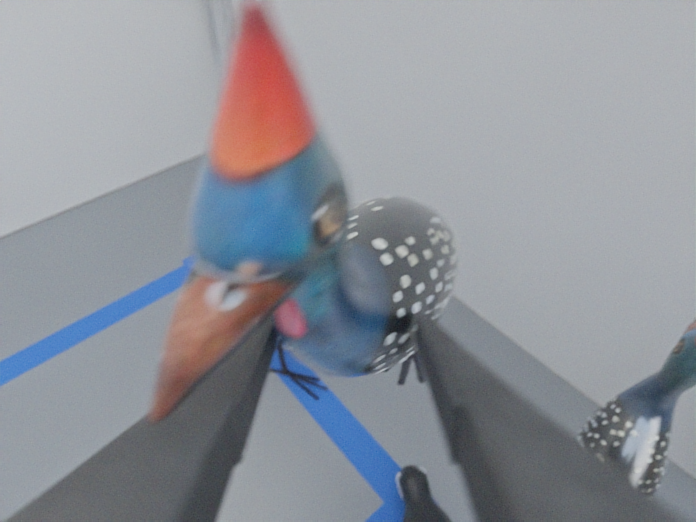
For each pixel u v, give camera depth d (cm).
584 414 48.7
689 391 40.3
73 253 64.5
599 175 37.3
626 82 32.5
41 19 55.8
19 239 66.4
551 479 7.4
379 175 59.9
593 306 43.9
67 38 58.7
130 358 52.9
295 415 48.4
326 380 51.2
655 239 36.3
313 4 53.8
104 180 72.4
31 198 66.5
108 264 63.1
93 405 48.9
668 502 42.7
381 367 16.0
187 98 74.1
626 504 6.8
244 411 10.4
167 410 7.8
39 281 60.9
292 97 6.5
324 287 10.4
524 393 50.3
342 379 51.3
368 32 49.3
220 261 7.3
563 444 8.3
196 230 7.3
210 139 7.0
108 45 62.3
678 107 30.8
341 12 50.9
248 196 6.9
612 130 34.8
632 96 32.7
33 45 56.7
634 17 30.3
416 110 49.4
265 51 6.0
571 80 35.4
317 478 44.0
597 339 45.4
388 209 17.5
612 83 33.3
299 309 11.1
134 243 66.0
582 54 33.9
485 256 52.0
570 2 32.8
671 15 28.7
